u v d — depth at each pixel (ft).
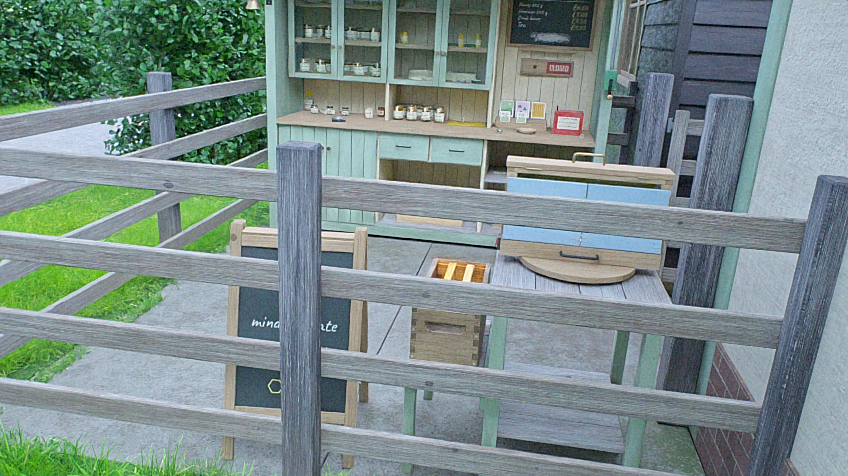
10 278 8.656
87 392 7.381
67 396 7.402
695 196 8.133
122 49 18.506
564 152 16.583
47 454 7.515
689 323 5.981
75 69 39.822
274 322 7.647
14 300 11.368
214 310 11.710
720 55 12.098
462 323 7.076
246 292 7.631
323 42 15.782
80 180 6.552
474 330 7.079
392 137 15.271
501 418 7.642
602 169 7.012
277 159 5.802
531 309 6.188
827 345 5.382
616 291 6.840
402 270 14.118
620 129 18.443
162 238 12.919
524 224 5.953
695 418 6.251
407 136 15.207
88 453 7.761
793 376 5.634
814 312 5.442
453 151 15.020
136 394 9.010
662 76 12.009
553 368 8.851
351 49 16.673
